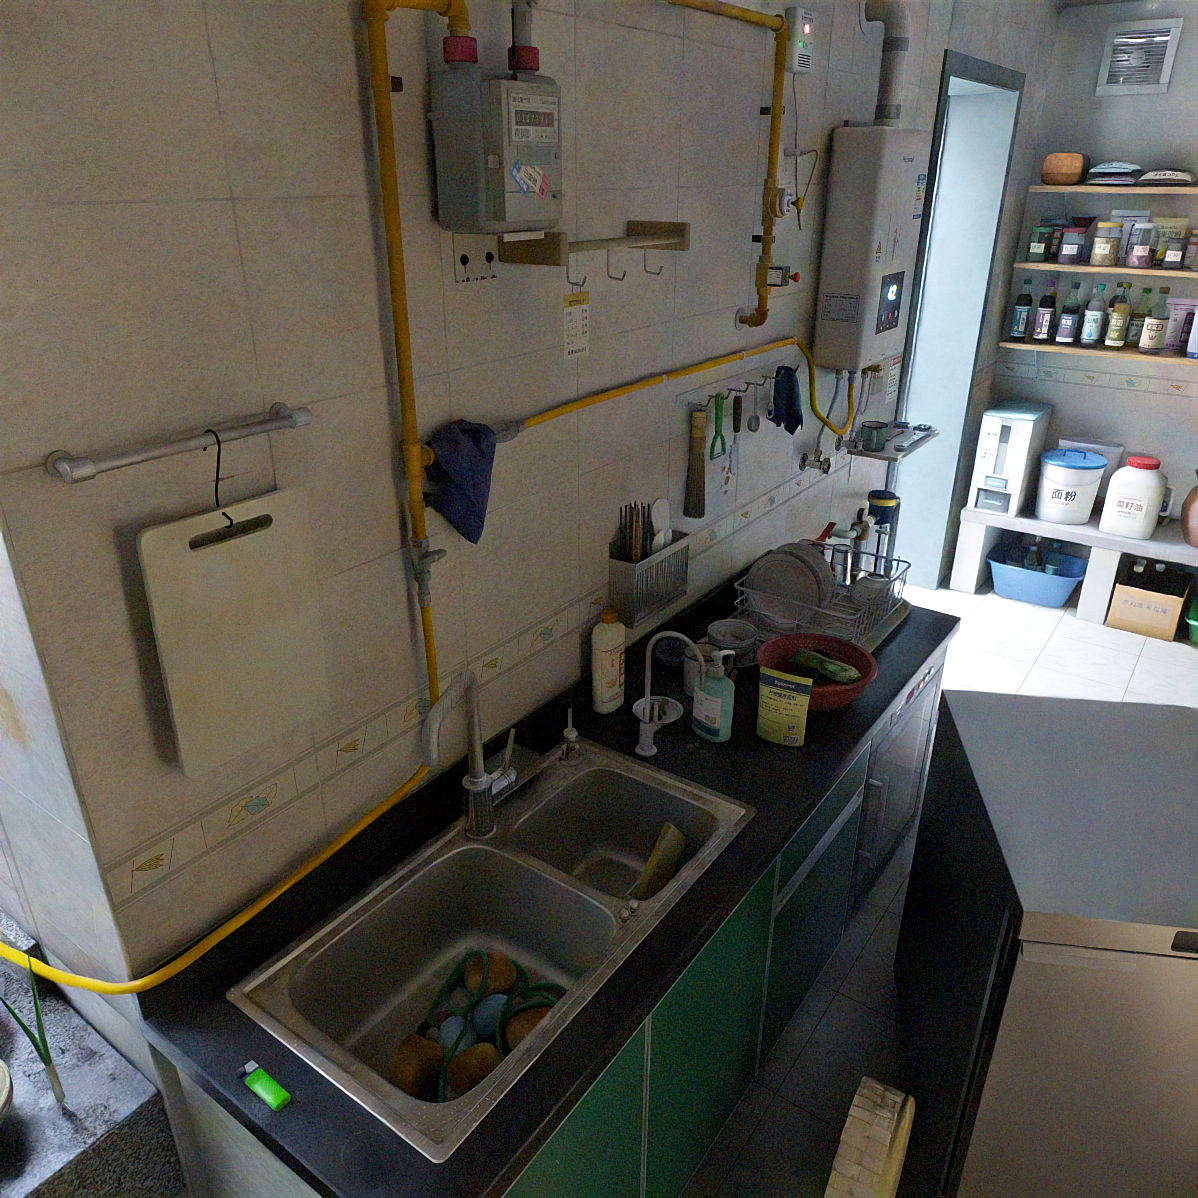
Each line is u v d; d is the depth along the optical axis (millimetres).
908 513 4274
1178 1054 1433
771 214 2004
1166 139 3628
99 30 923
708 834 1673
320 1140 1089
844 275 2373
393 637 1475
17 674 1088
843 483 2990
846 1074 2013
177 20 981
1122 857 1463
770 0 1923
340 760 1446
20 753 1180
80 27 909
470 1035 1396
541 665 1835
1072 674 3612
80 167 939
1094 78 3696
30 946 1423
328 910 1427
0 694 1145
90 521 1036
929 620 2350
